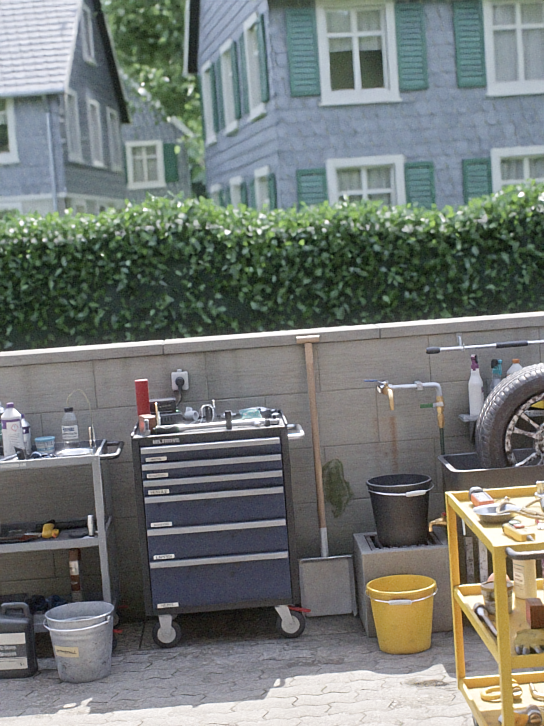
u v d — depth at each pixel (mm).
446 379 6121
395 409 6125
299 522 6156
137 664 5533
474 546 6198
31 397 6055
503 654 3773
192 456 5598
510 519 4145
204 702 5021
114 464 6098
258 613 6162
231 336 6175
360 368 6101
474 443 6154
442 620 5664
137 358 6057
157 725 4816
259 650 5604
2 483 6086
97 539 5615
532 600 4177
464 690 4473
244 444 5575
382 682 5101
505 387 5653
